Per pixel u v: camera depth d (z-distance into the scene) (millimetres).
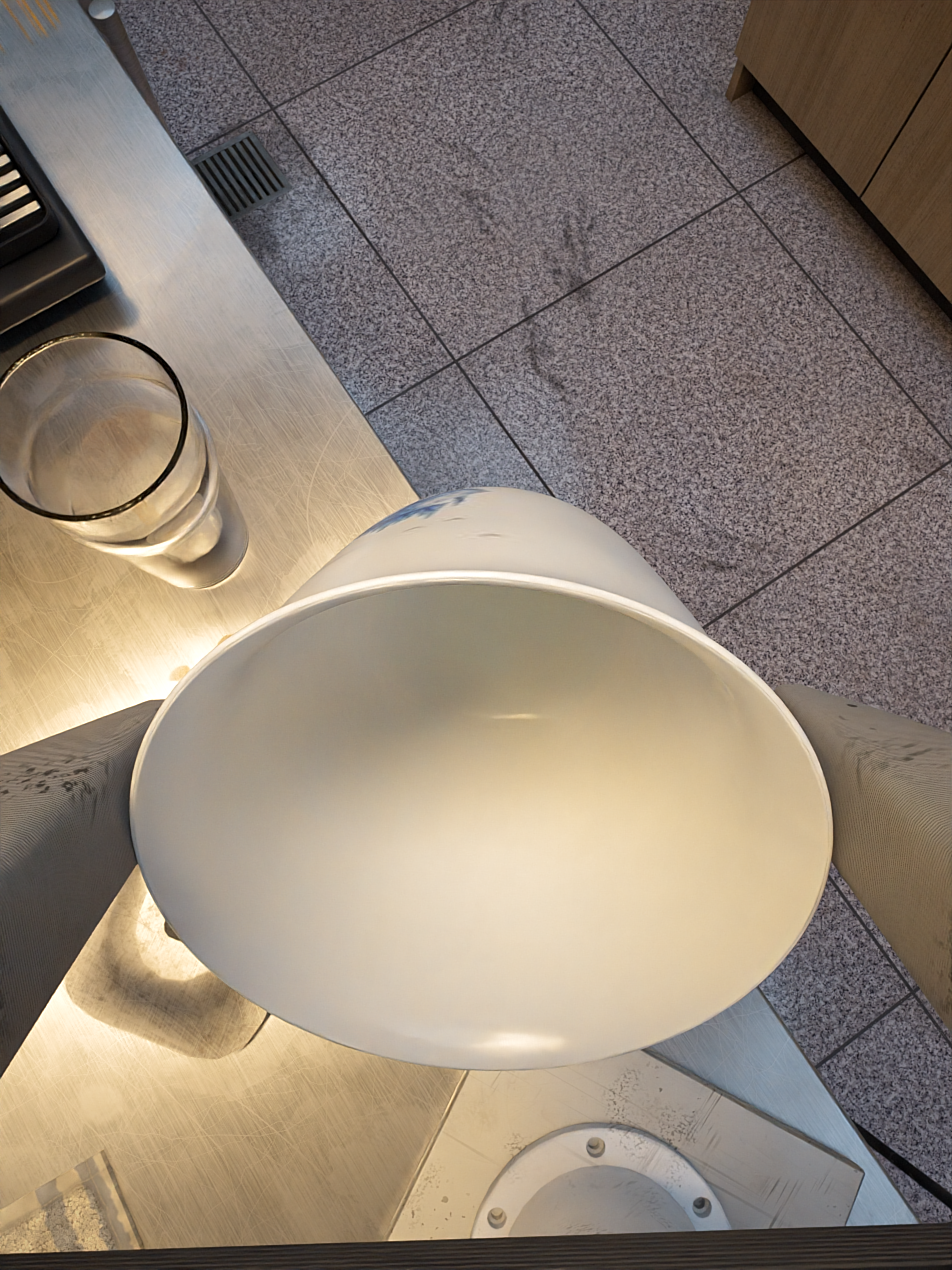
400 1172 435
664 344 1539
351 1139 438
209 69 1652
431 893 146
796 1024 1296
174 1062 445
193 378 529
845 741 105
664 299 1558
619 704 157
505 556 99
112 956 446
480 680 167
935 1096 1277
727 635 1425
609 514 1468
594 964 134
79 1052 445
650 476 1484
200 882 118
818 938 1323
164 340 534
